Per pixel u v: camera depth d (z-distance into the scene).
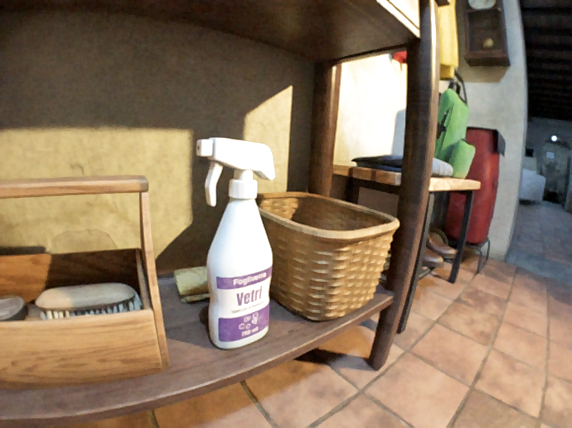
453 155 0.798
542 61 2.453
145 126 0.447
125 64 0.395
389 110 0.906
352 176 0.730
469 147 0.813
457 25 1.268
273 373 0.504
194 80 0.485
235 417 0.381
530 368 0.419
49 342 0.167
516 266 1.113
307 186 0.724
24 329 0.150
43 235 0.352
